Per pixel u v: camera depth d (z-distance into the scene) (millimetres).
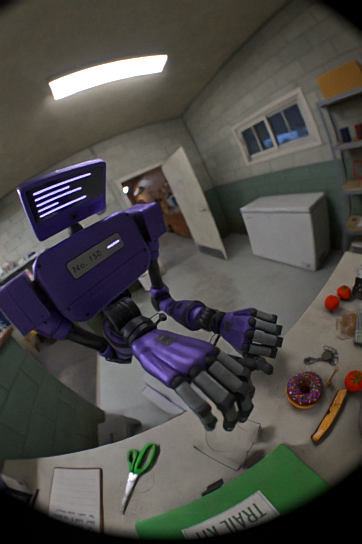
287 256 1871
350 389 180
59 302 518
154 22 668
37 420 535
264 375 377
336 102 788
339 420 148
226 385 226
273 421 245
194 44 1038
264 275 2035
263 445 201
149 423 946
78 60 816
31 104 999
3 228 2336
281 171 1910
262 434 228
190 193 2750
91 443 704
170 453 262
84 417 880
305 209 1347
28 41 409
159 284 998
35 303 447
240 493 88
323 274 1455
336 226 1501
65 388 960
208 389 215
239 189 2895
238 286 2117
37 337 2749
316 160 1370
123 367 1648
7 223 2353
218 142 2664
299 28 507
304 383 274
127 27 657
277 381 339
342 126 888
